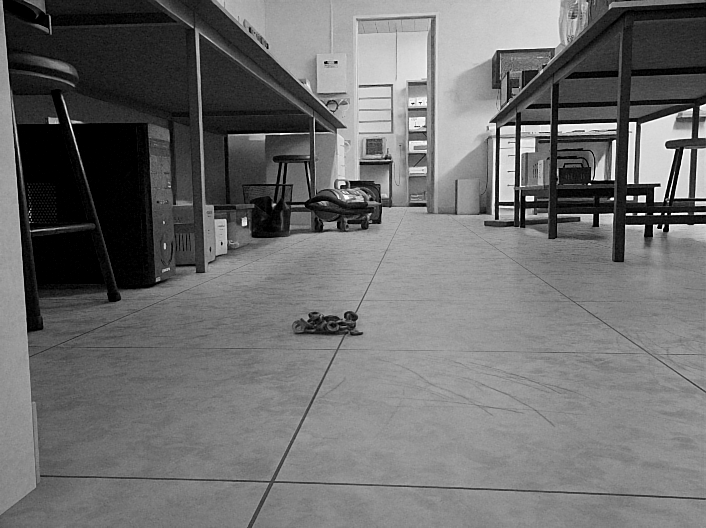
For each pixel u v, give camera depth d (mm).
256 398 749
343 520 469
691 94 3859
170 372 865
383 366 879
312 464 565
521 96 3793
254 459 578
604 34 2247
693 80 3360
